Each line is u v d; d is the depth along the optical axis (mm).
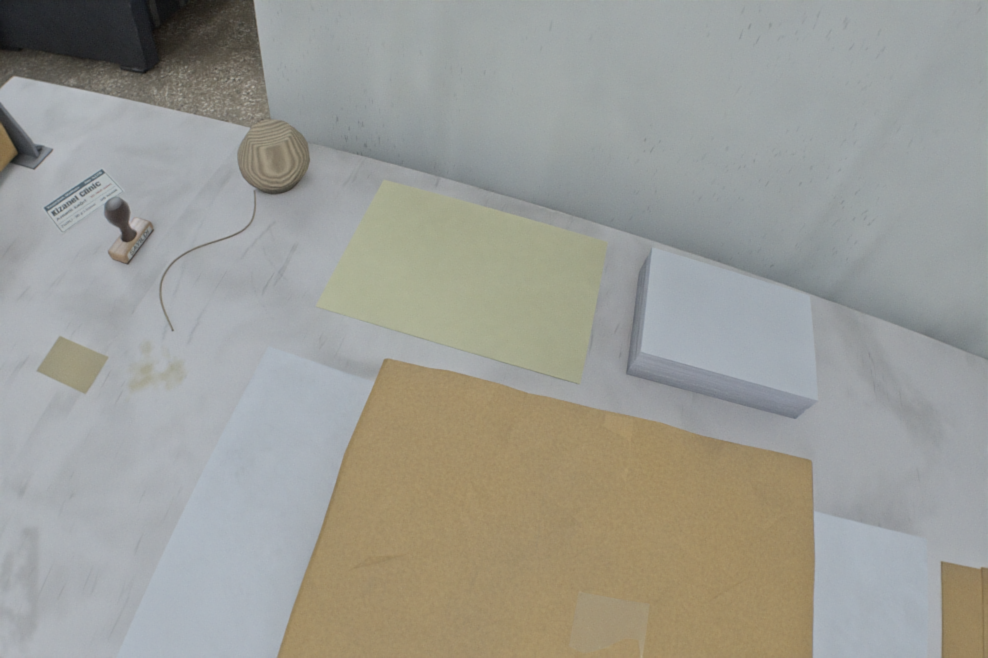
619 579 338
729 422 634
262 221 700
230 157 753
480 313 668
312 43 733
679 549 352
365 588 317
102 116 773
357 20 687
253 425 508
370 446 367
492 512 354
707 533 360
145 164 729
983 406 697
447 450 372
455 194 765
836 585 492
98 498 491
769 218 757
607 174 802
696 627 326
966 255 669
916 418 670
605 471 377
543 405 400
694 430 622
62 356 562
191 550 439
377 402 386
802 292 759
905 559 512
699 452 396
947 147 580
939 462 638
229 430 502
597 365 652
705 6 573
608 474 376
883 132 596
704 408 639
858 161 632
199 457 532
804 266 810
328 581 318
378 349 626
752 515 371
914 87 542
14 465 489
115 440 525
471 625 313
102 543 469
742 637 327
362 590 316
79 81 2143
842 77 577
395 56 719
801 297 688
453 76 718
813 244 771
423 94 779
